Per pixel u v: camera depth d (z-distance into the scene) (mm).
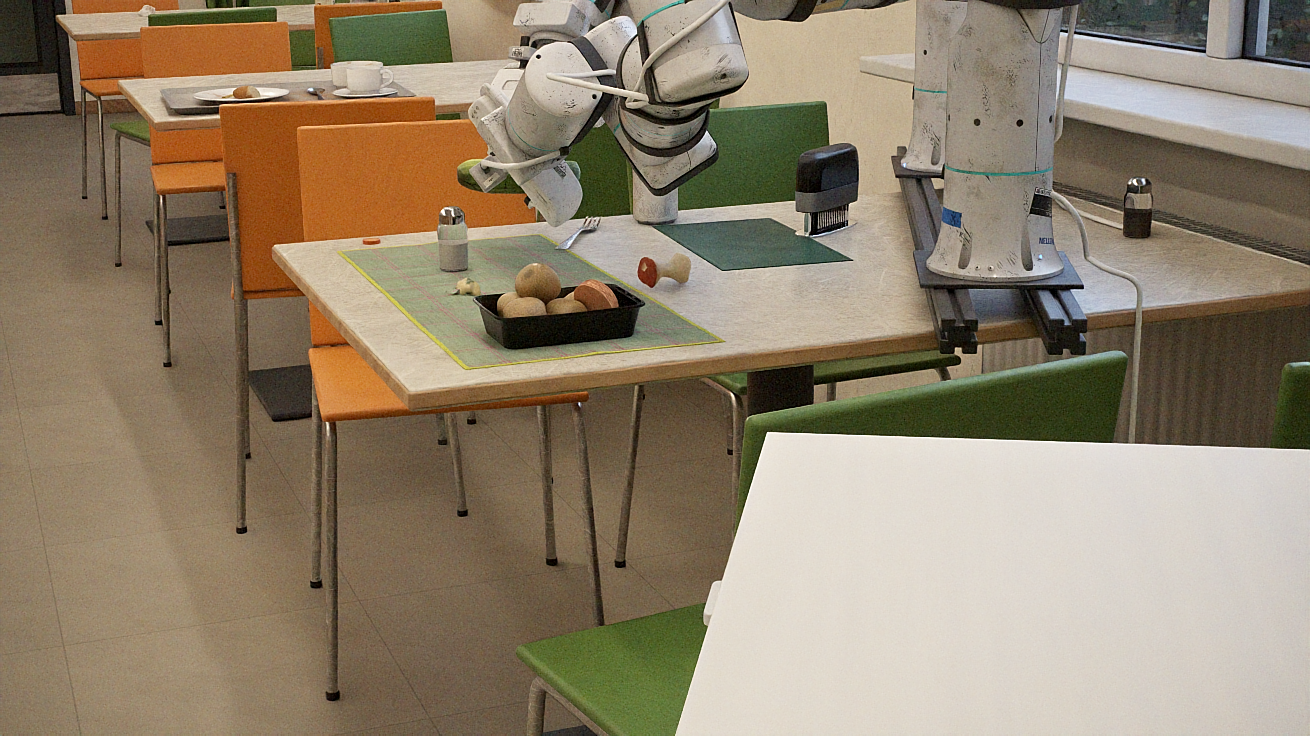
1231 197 2716
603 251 2537
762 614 948
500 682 2948
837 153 2615
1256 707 838
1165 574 992
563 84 2256
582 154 3765
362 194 3144
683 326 2125
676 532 3587
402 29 5372
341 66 4223
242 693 2922
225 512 3733
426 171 3164
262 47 5115
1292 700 844
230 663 3032
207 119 3913
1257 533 1049
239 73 5104
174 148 5073
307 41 7394
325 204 3132
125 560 3485
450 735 2773
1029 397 1611
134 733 2794
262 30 5111
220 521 3683
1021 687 861
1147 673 874
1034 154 2106
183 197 7221
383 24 5330
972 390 1575
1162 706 840
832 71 3882
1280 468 1158
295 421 4329
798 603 961
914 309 2193
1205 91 2841
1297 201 2583
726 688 864
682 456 4038
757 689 863
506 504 3756
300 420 4336
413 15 5394
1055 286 2103
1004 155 2098
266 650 3080
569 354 2013
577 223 2732
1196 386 2679
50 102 9646
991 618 939
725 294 2281
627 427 4248
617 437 4176
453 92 4265
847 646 908
